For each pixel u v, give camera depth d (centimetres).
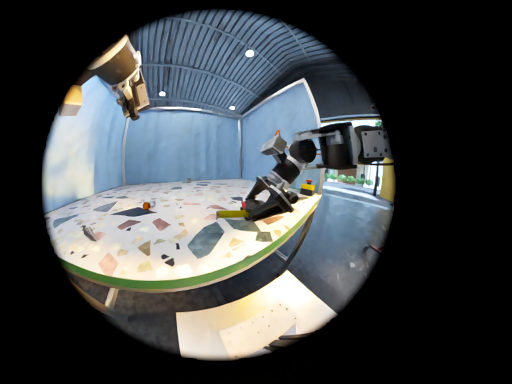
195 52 109.5
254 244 10.9
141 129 60.2
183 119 74.8
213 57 140.4
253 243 11.2
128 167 62.1
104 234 7.2
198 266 7.6
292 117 40.4
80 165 13.6
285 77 179.0
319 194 30.3
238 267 8.6
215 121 87.3
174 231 13.7
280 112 48.3
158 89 236.3
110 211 14.7
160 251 8.8
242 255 9.2
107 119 26.2
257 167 82.5
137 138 60.2
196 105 403.9
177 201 29.0
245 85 284.9
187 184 65.1
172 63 133.5
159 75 166.4
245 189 48.6
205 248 10.6
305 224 36.0
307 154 13.2
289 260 40.7
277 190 12.0
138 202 24.7
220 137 93.9
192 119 77.8
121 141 50.3
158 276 5.2
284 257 46.5
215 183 70.1
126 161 60.0
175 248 9.9
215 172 96.9
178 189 47.8
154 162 72.6
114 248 6.0
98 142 24.8
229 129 95.2
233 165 104.4
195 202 28.9
